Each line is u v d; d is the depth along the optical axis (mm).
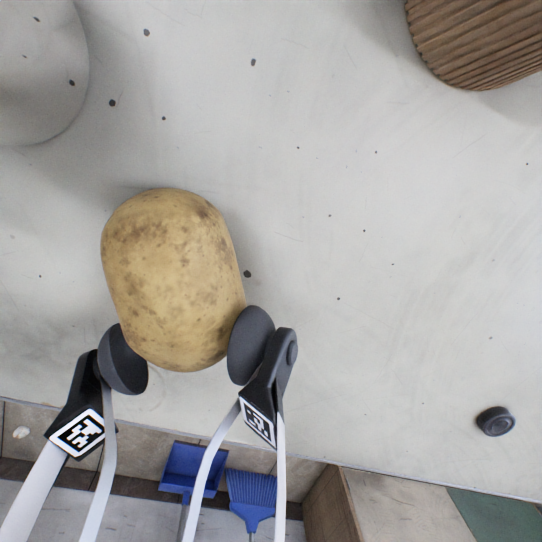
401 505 1309
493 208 192
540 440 298
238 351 127
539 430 291
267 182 174
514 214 195
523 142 176
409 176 179
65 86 129
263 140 165
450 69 150
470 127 170
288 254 194
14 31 97
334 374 240
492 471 314
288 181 175
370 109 163
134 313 125
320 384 243
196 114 157
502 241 202
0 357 209
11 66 100
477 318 228
